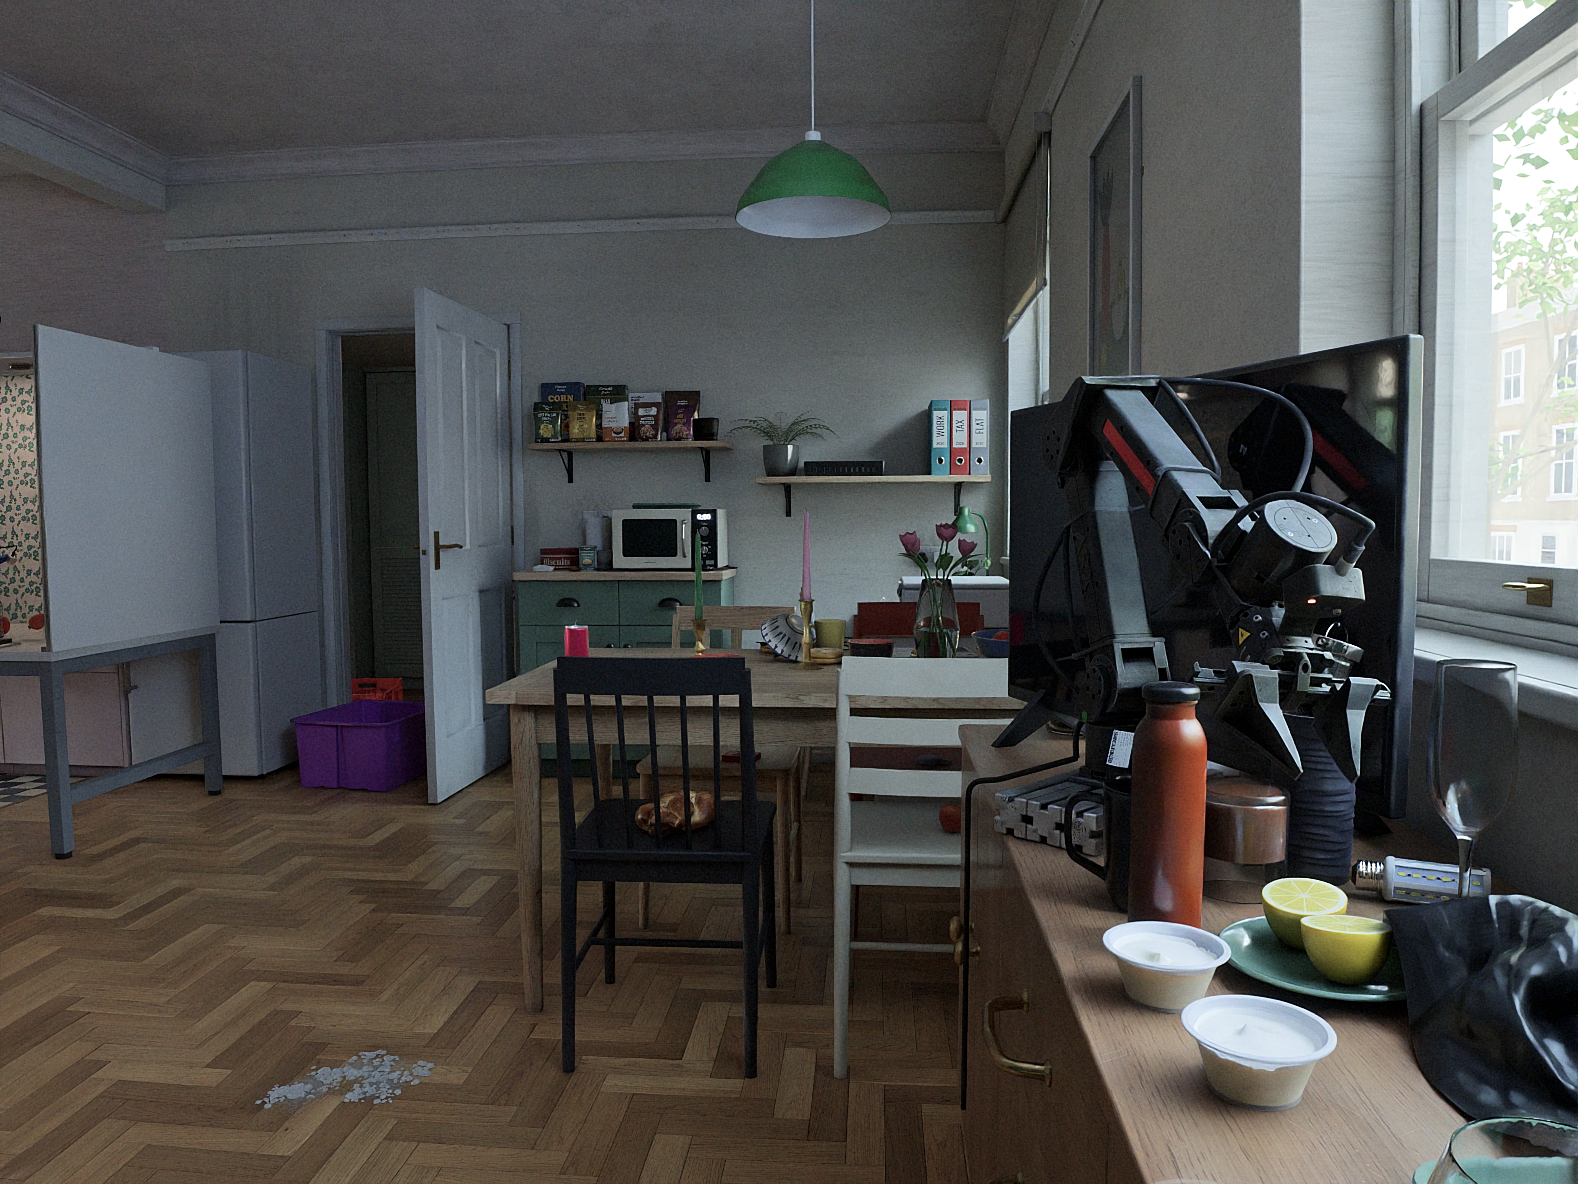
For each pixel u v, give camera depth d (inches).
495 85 166.92
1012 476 63.45
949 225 189.11
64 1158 72.38
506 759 197.02
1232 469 45.04
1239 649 34.90
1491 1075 23.03
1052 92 132.57
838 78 165.84
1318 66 56.48
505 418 195.81
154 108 171.58
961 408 180.08
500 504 194.43
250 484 179.44
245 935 114.19
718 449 194.01
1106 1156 24.61
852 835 90.09
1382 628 37.63
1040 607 60.75
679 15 144.07
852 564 194.94
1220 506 38.81
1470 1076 23.11
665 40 151.83
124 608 150.33
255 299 199.84
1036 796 42.93
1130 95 91.51
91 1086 82.21
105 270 201.74
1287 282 59.22
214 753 172.76
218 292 200.30
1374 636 37.99
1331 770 36.18
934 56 157.63
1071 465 45.83
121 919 118.12
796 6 141.72
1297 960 29.68
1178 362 81.17
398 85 165.92
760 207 107.37
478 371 183.72
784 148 189.37
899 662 81.48
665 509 180.85
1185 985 27.05
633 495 197.07
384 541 281.45
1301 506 34.72
